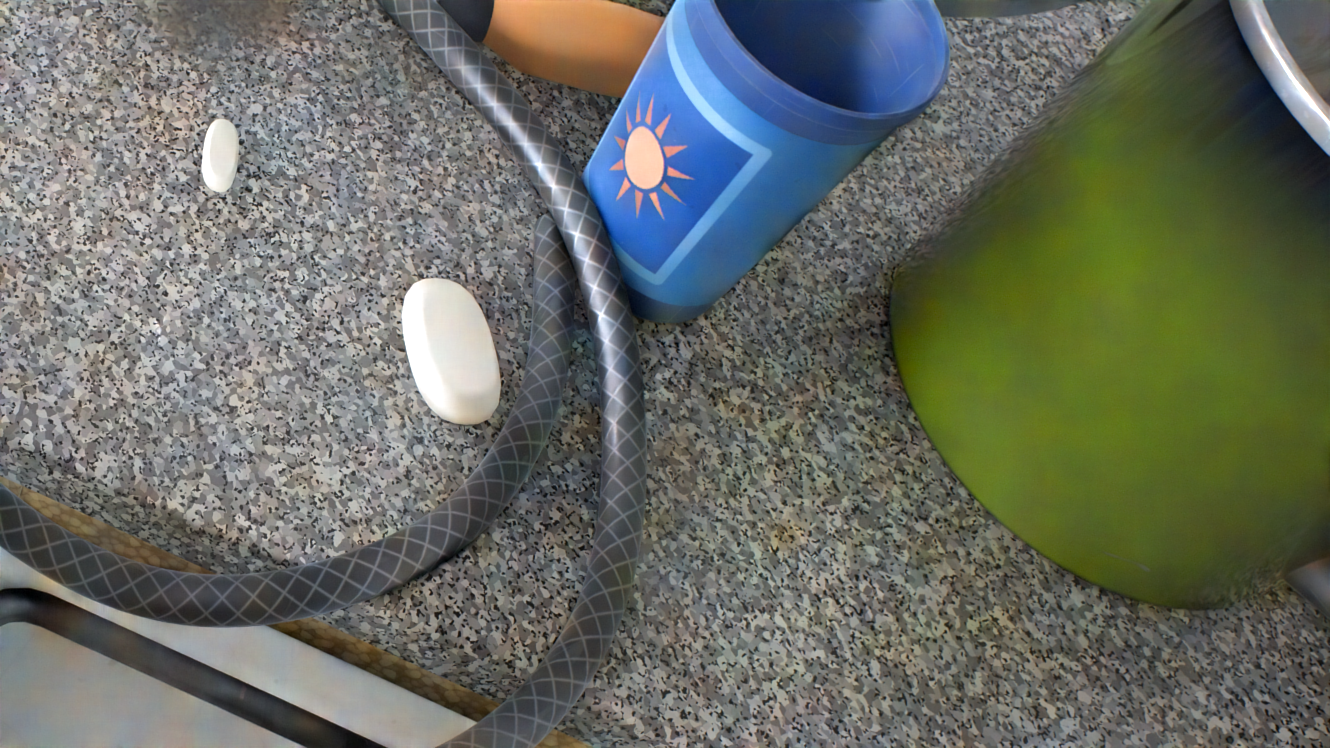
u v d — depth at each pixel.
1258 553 0.458
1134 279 0.432
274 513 0.431
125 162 0.480
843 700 0.448
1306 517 0.443
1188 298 0.421
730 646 0.447
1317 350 0.406
